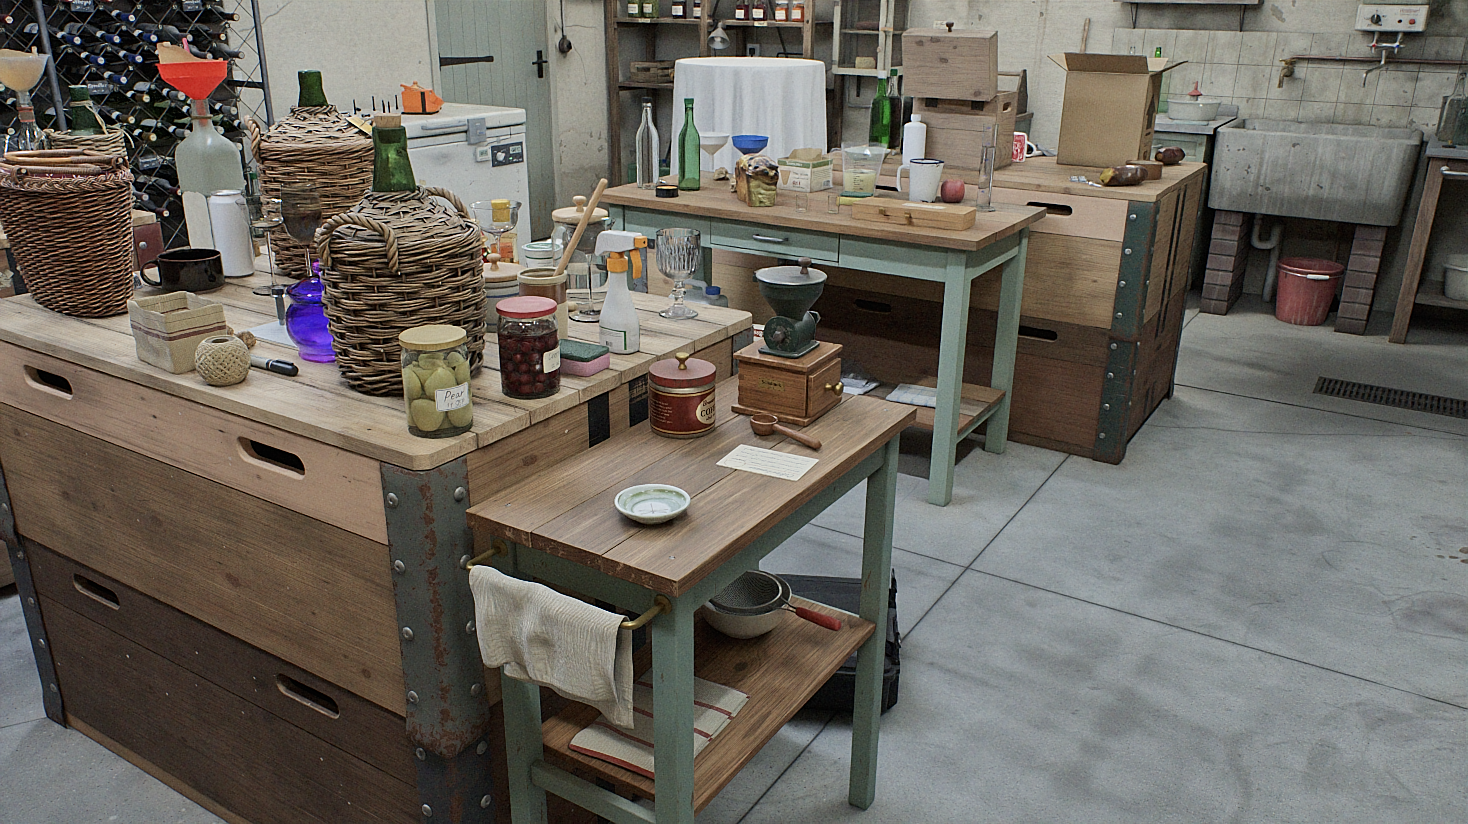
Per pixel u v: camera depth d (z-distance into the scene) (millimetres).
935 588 2810
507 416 1513
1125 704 2359
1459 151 4490
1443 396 4204
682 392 1634
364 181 2167
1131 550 3014
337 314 1541
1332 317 5238
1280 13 5217
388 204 1526
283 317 1893
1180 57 5488
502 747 1646
